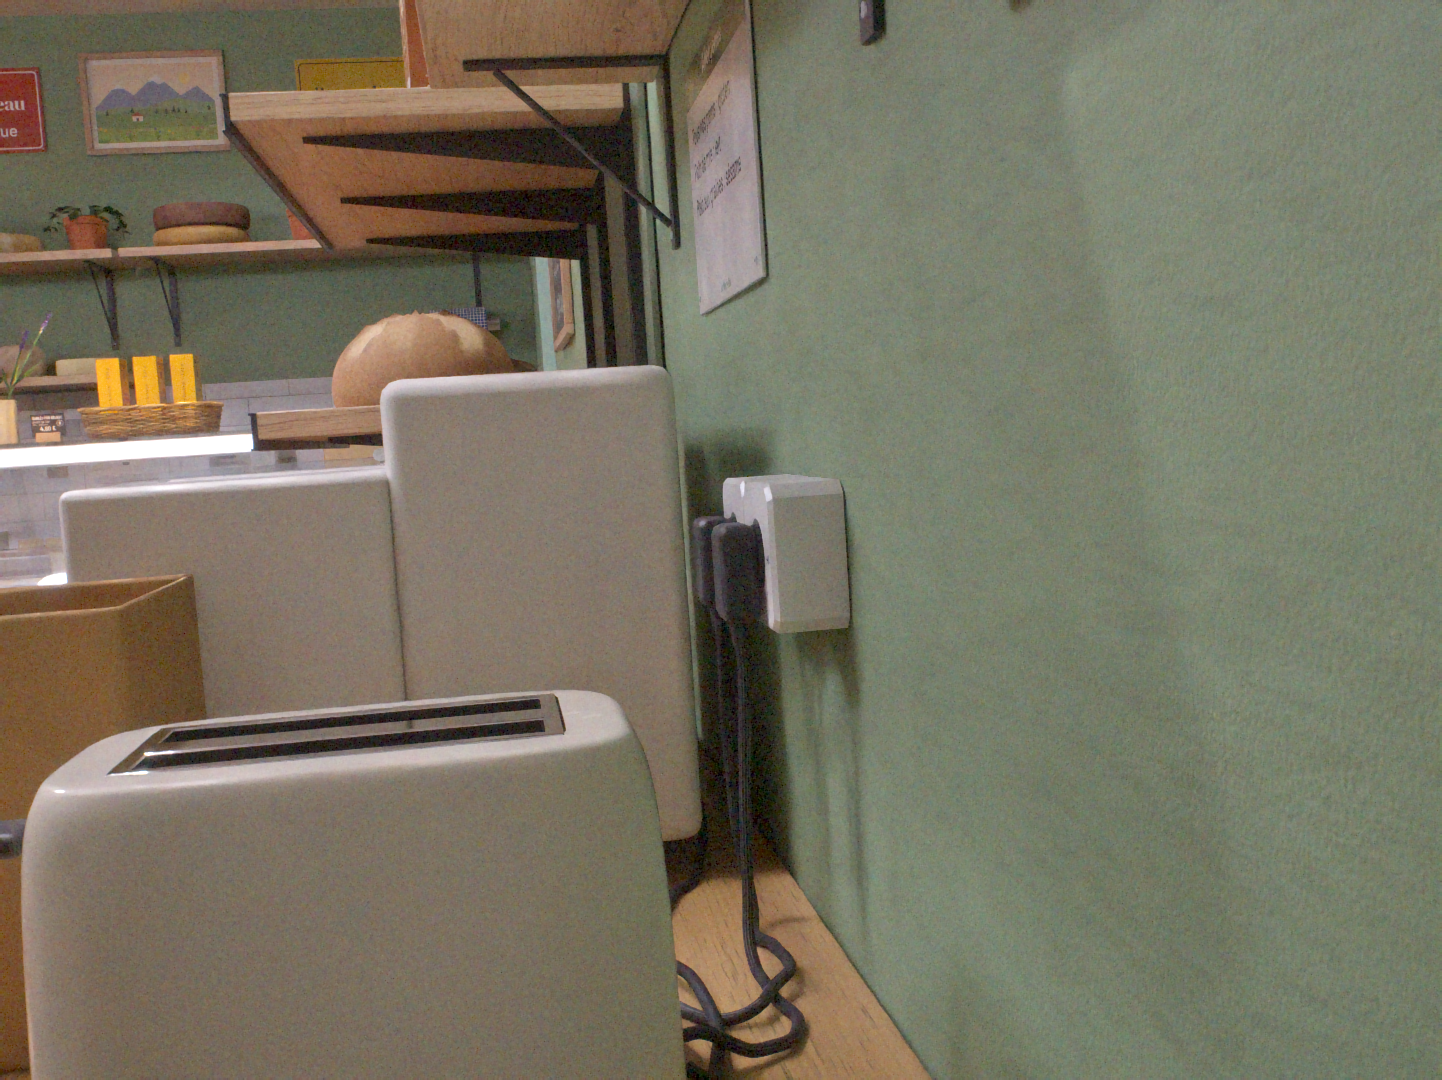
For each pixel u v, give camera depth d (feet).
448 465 3.356
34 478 18.151
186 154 18.177
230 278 18.351
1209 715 1.357
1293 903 1.234
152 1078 1.925
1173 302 1.366
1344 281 1.092
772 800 3.749
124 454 10.850
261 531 3.305
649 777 2.122
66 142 17.965
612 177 4.636
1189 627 1.384
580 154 5.472
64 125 17.948
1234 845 1.328
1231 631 1.304
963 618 2.066
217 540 3.292
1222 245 1.268
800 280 2.953
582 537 3.411
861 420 2.551
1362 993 1.141
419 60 5.407
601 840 2.017
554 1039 2.000
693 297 4.466
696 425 4.615
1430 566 1.017
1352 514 1.105
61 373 17.322
